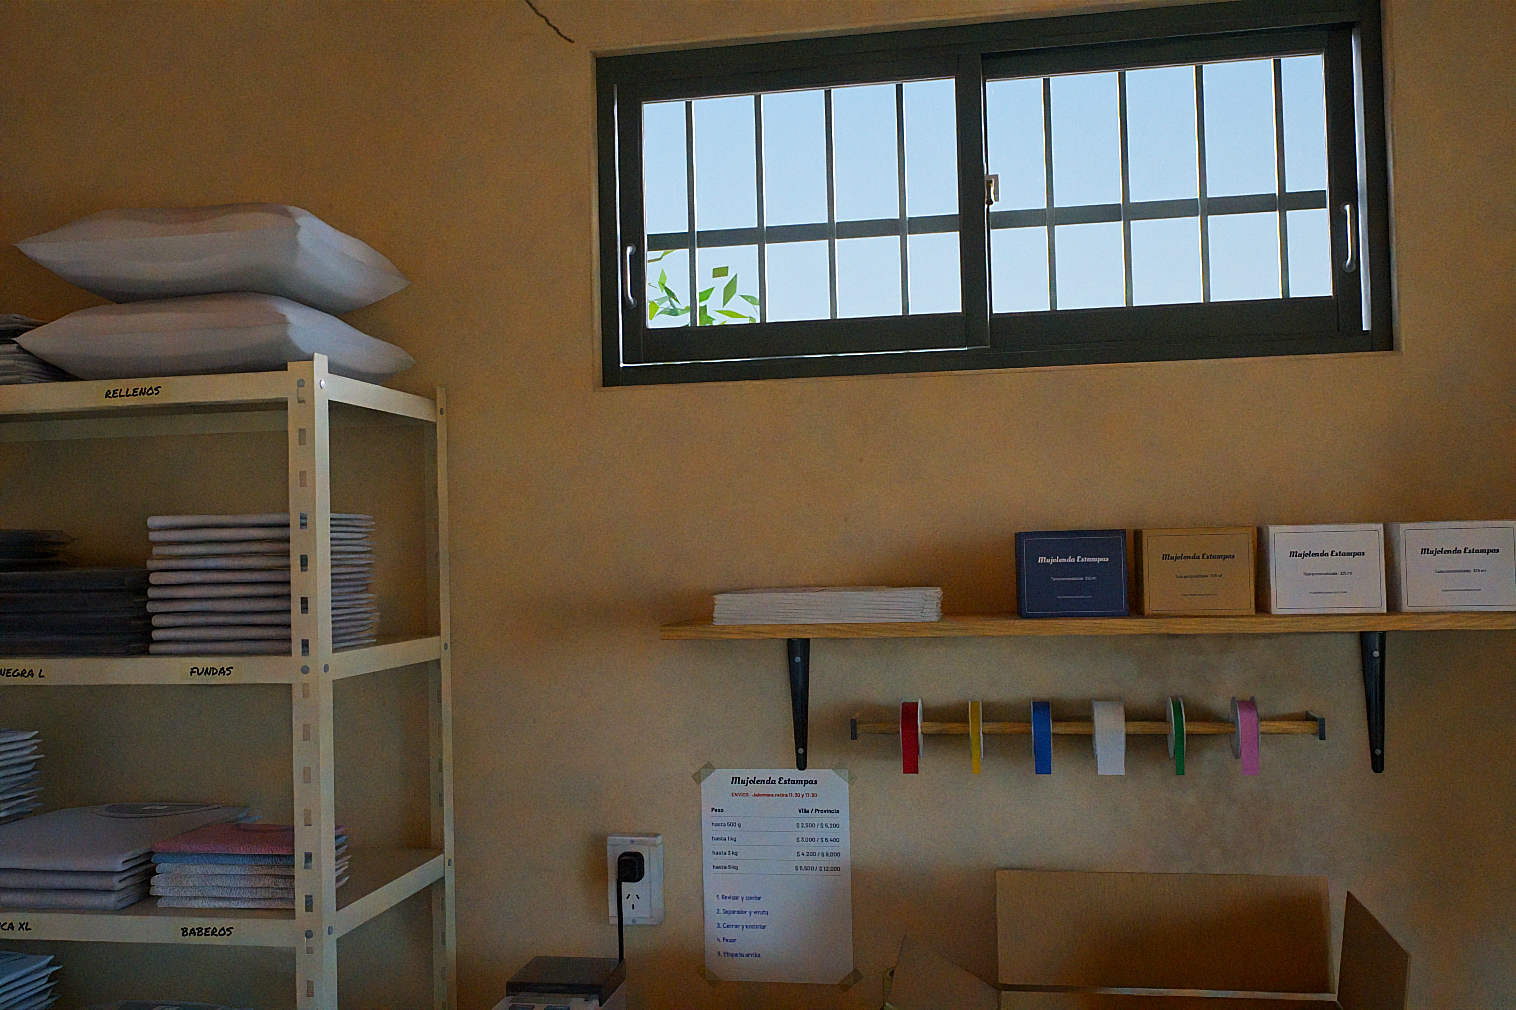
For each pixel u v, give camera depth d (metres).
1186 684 1.901
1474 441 1.844
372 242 2.128
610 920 2.004
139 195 2.201
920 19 1.987
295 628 1.681
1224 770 1.889
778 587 2.004
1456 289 1.852
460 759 2.083
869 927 1.969
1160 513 1.912
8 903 1.757
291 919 1.676
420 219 2.115
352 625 1.843
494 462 2.085
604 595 2.050
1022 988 1.929
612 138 2.095
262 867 1.729
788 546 2.003
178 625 1.749
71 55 2.229
